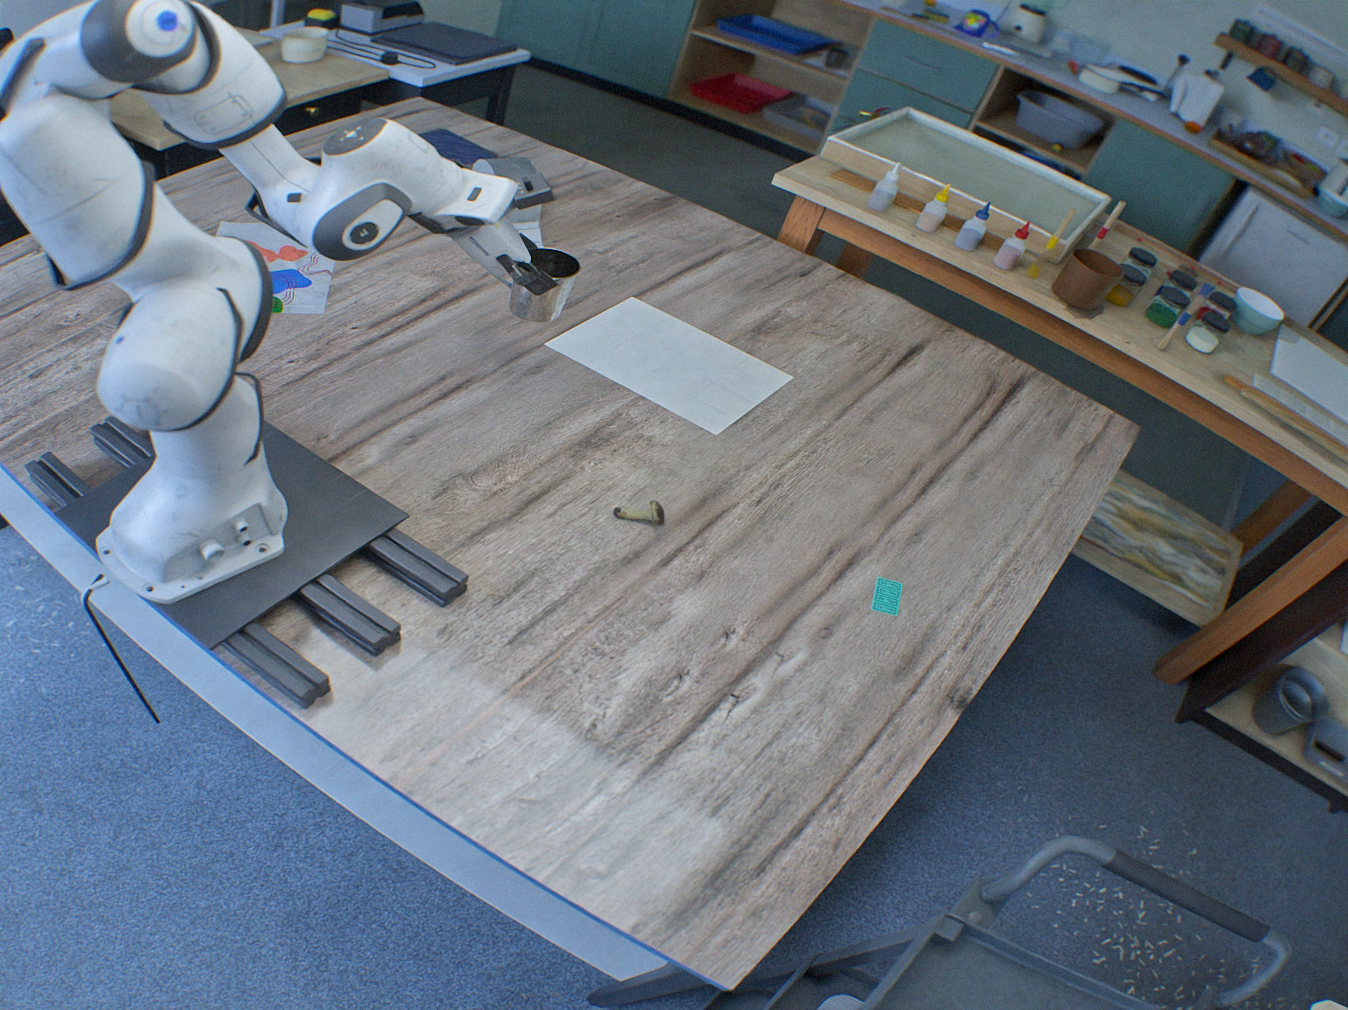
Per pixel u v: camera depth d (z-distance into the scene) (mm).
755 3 3567
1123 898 1700
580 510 1228
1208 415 1639
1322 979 1556
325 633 1037
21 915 1285
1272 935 767
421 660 1038
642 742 1018
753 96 3834
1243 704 1990
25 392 1190
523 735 998
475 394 1340
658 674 1082
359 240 949
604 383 1403
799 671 1118
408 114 1930
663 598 1157
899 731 1081
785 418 1422
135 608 1548
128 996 1238
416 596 1094
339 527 1086
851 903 1632
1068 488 1439
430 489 1208
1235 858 1796
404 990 1376
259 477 986
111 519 965
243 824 1532
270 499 1013
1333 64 2511
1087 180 2972
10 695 1584
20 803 1439
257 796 1576
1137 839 1809
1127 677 2124
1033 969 815
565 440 1309
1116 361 1685
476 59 2180
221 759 1610
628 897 889
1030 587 1277
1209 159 2611
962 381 1577
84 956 1268
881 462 1395
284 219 964
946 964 812
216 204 1575
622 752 1005
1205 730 2048
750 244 1754
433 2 3368
